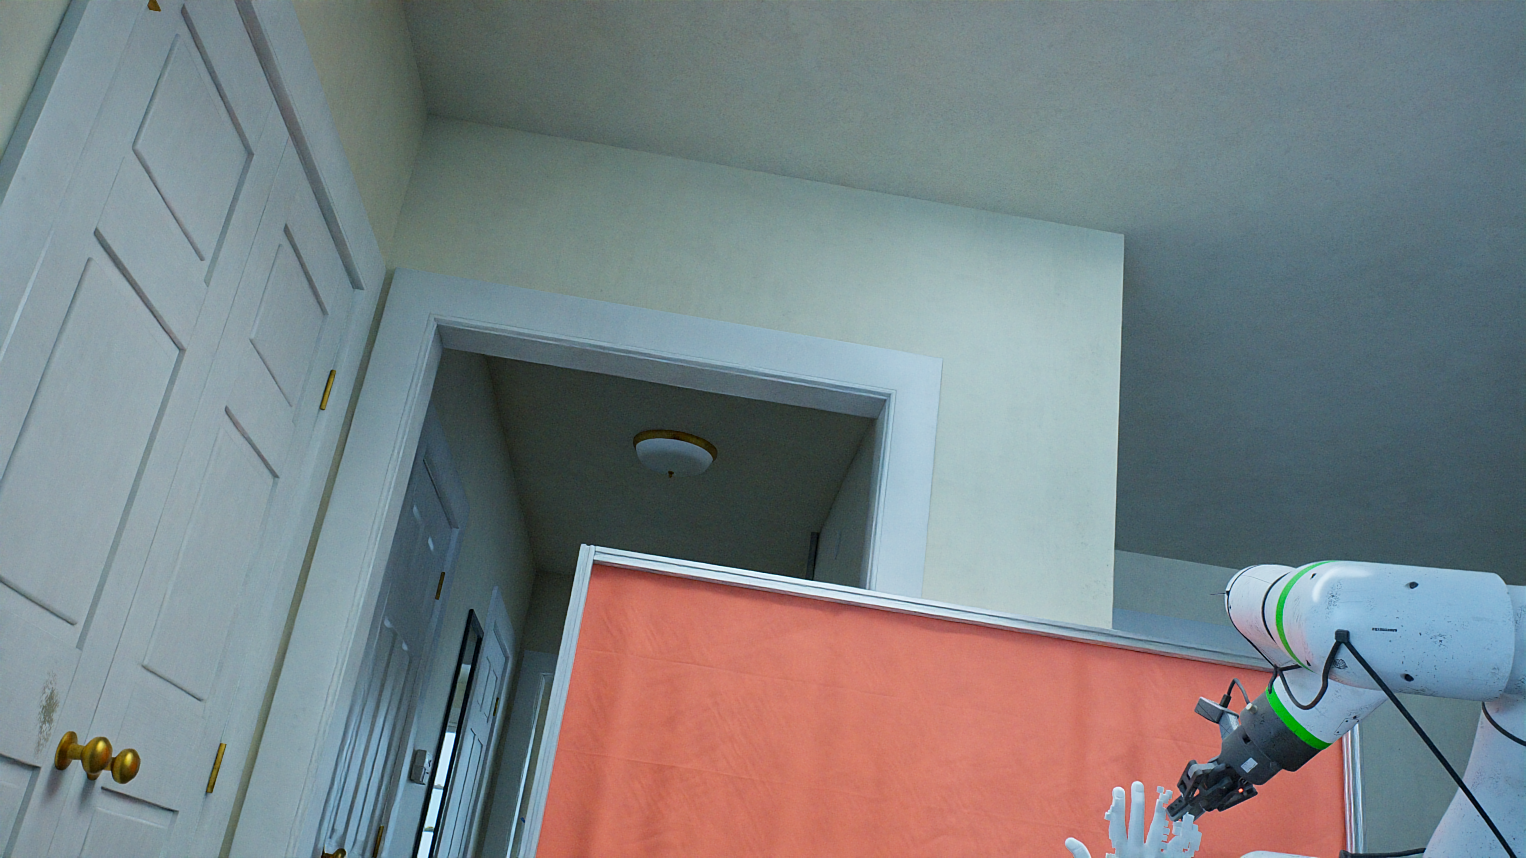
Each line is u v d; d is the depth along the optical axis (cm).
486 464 482.7
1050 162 300.9
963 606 270.7
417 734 434.6
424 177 310.4
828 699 264.9
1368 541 492.1
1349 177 291.0
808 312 306.9
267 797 252.6
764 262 310.9
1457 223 301.2
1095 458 300.0
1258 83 266.6
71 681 178.1
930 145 301.1
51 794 177.7
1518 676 121.0
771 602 271.4
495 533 531.5
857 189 321.3
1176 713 270.8
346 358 275.7
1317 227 310.2
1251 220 311.2
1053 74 272.7
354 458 280.2
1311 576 131.5
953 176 311.2
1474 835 133.0
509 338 298.1
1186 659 275.7
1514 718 125.4
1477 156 278.4
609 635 265.4
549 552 658.4
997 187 312.9
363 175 272.8
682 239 311.0
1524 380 363.9
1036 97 280.3
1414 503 453.2
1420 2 240.5
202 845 236.0
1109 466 299.6
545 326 296.6
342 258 267.8
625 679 261.8
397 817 423.7
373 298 288.3
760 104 295.7
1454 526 467.3
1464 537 475.5
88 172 160.3
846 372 299.8
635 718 259.9
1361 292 333.7
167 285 187.7
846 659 267.7
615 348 296.6
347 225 260.9
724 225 313.6
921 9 260.1
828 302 308.5
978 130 293.6
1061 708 269.0
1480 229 302.1
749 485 527.9
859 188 321.3
